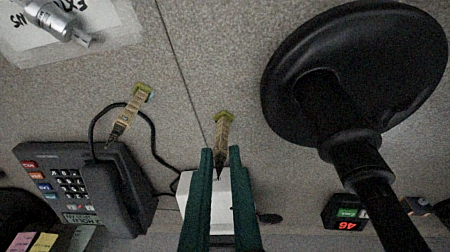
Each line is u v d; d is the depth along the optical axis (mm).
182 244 118
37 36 214
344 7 163
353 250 452
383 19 155
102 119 296
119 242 572
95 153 310
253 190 404
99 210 321
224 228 321
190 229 126
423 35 161
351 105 142
